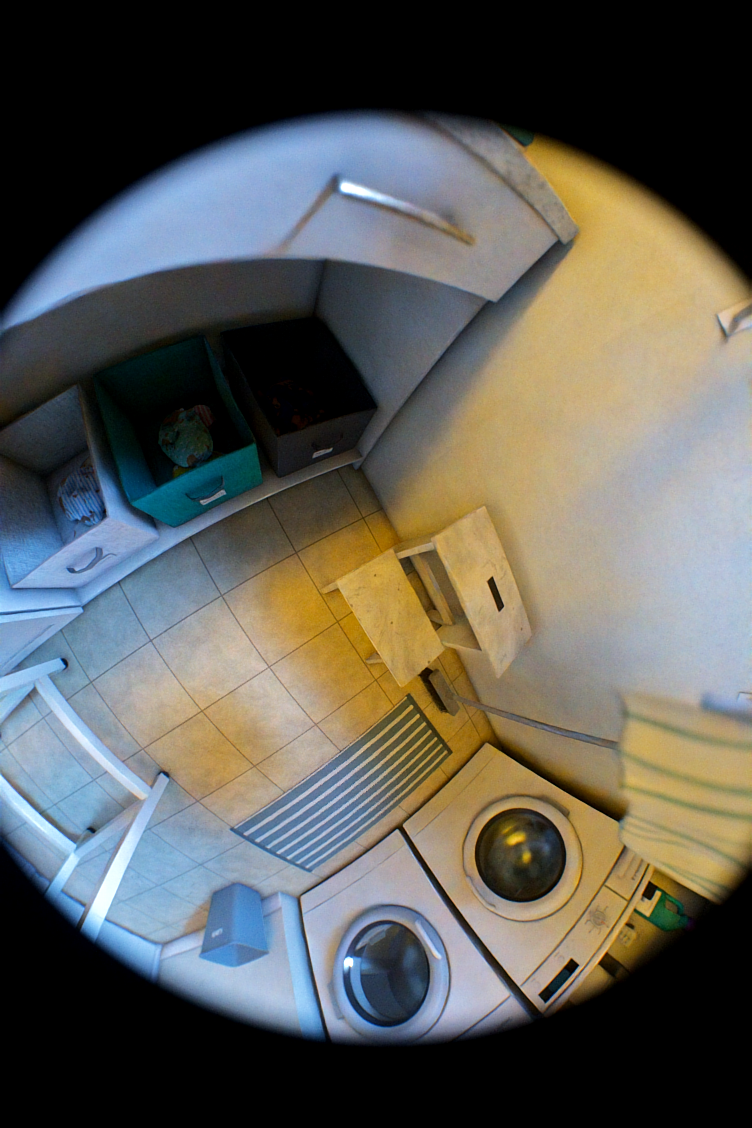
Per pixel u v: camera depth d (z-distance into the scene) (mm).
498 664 515
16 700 237
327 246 106
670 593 268
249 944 308
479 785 936
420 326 352
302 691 778
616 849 383
